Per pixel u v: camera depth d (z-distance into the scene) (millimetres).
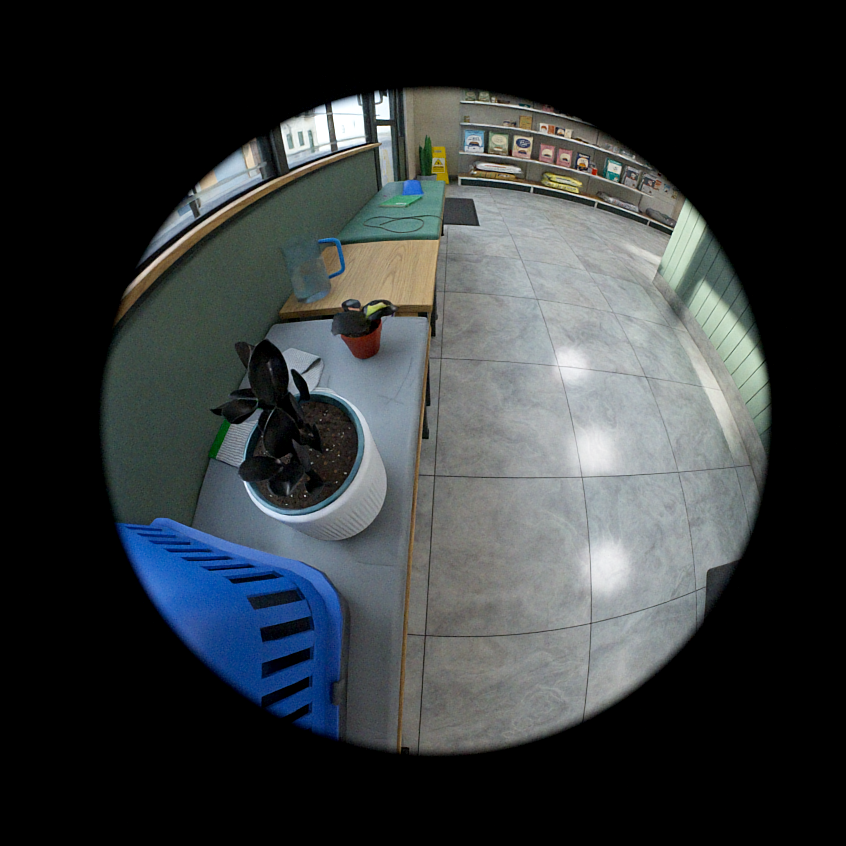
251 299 682
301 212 828
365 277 746
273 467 222
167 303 376
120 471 289
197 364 506
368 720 232
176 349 430
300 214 826
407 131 2156
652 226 2875
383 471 370
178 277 387
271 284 769
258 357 233
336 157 839
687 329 1390
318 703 153
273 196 629
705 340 1223
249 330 702
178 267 377
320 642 189
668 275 1476
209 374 555
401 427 480
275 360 247
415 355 566
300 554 367
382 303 508
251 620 132
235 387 669
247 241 589
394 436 472
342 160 995
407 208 1106
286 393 269
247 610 136
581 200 2889
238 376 678
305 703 139
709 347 1194
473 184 2966
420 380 539
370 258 814
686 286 1307
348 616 299
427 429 965
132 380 318
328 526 291
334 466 289
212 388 571
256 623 135
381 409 499
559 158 2444
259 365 234
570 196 2878
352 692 257
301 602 193
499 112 2165
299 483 278
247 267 625
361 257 822
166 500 406
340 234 950
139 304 296
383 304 508
